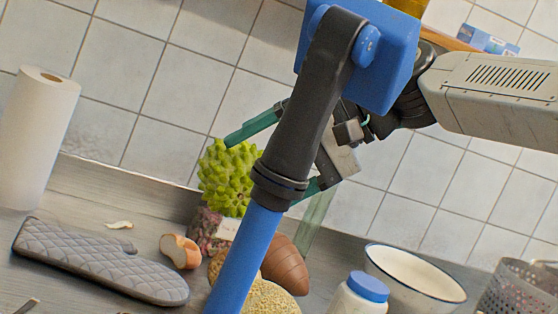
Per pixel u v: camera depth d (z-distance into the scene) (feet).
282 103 3.364
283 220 6.015
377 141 6.116
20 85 4.720
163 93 5.439
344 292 5.123
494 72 2.942
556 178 6.818
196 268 5.163
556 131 2.675
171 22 5.291
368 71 2.489
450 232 6.644
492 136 2.962
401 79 2.521
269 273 5.195
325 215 6.192
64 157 5.305
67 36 5.103
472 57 3.093
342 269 6.267
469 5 5.972
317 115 2.358
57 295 4.139
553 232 7.017
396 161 6.234
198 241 5.377
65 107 4.785
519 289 6.323
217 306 2.513
